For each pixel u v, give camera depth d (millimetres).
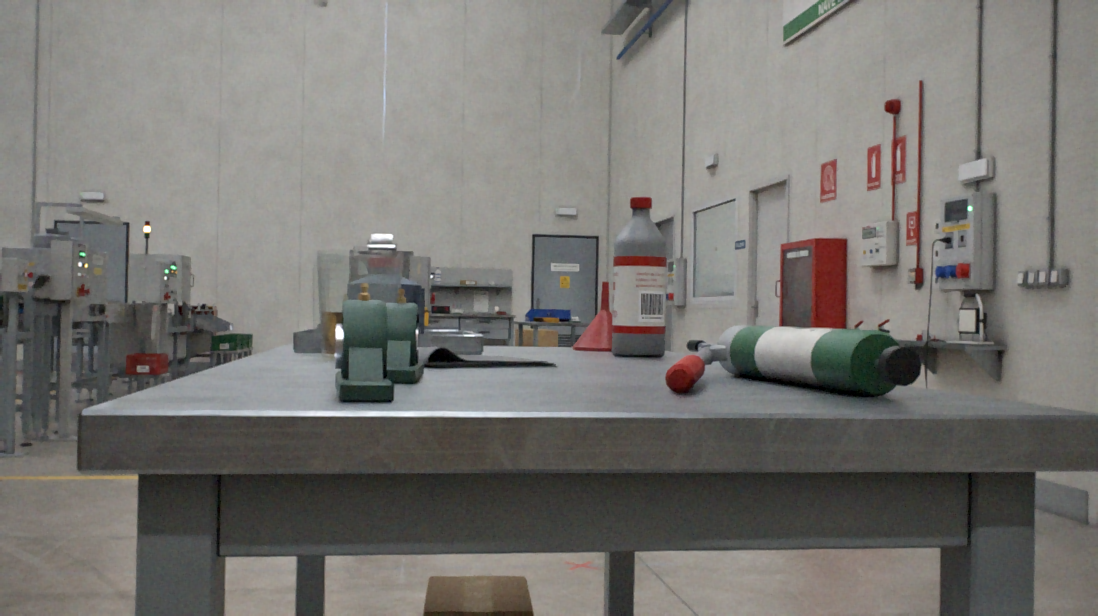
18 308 6733
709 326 11042
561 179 16165
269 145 15558
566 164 16178
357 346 797
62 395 7486
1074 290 5163
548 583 3735
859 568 4047
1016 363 5628
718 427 729
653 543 758
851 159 7703
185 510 708
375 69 15782
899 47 7004
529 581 3758
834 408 787
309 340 1619
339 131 15701
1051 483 5302
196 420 680
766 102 9485
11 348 6640
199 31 15429
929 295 6550
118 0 15273
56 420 7847
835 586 3768
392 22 15822
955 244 6007
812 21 8394
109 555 4032
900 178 6947
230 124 15482
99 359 8959
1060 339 5263
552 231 16140
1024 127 5599
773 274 9393
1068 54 5245
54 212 15131
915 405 828
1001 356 5767
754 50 9829
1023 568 792
